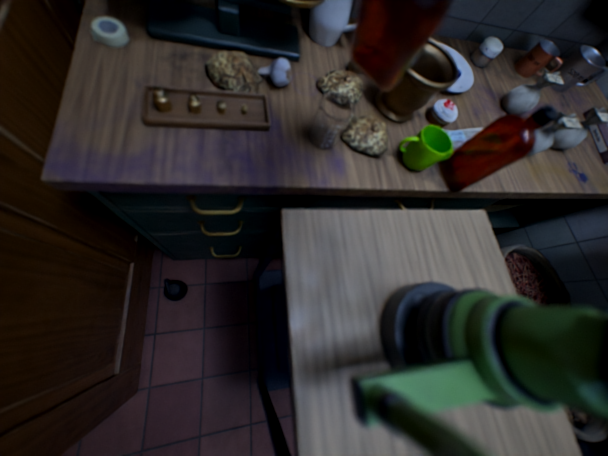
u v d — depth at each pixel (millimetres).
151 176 439
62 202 575
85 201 679
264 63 599
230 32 566
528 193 670
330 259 447
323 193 543
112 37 498
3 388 443
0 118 442
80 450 911
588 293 993
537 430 429
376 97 640
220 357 1101
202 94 511
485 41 777
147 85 477
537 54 807
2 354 441
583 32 913
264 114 536
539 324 252
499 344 273
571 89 904
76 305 627
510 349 262
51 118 556
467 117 716
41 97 532
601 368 211
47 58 553
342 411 369
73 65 478
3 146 455
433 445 166
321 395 369
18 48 483
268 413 717
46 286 533
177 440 976
